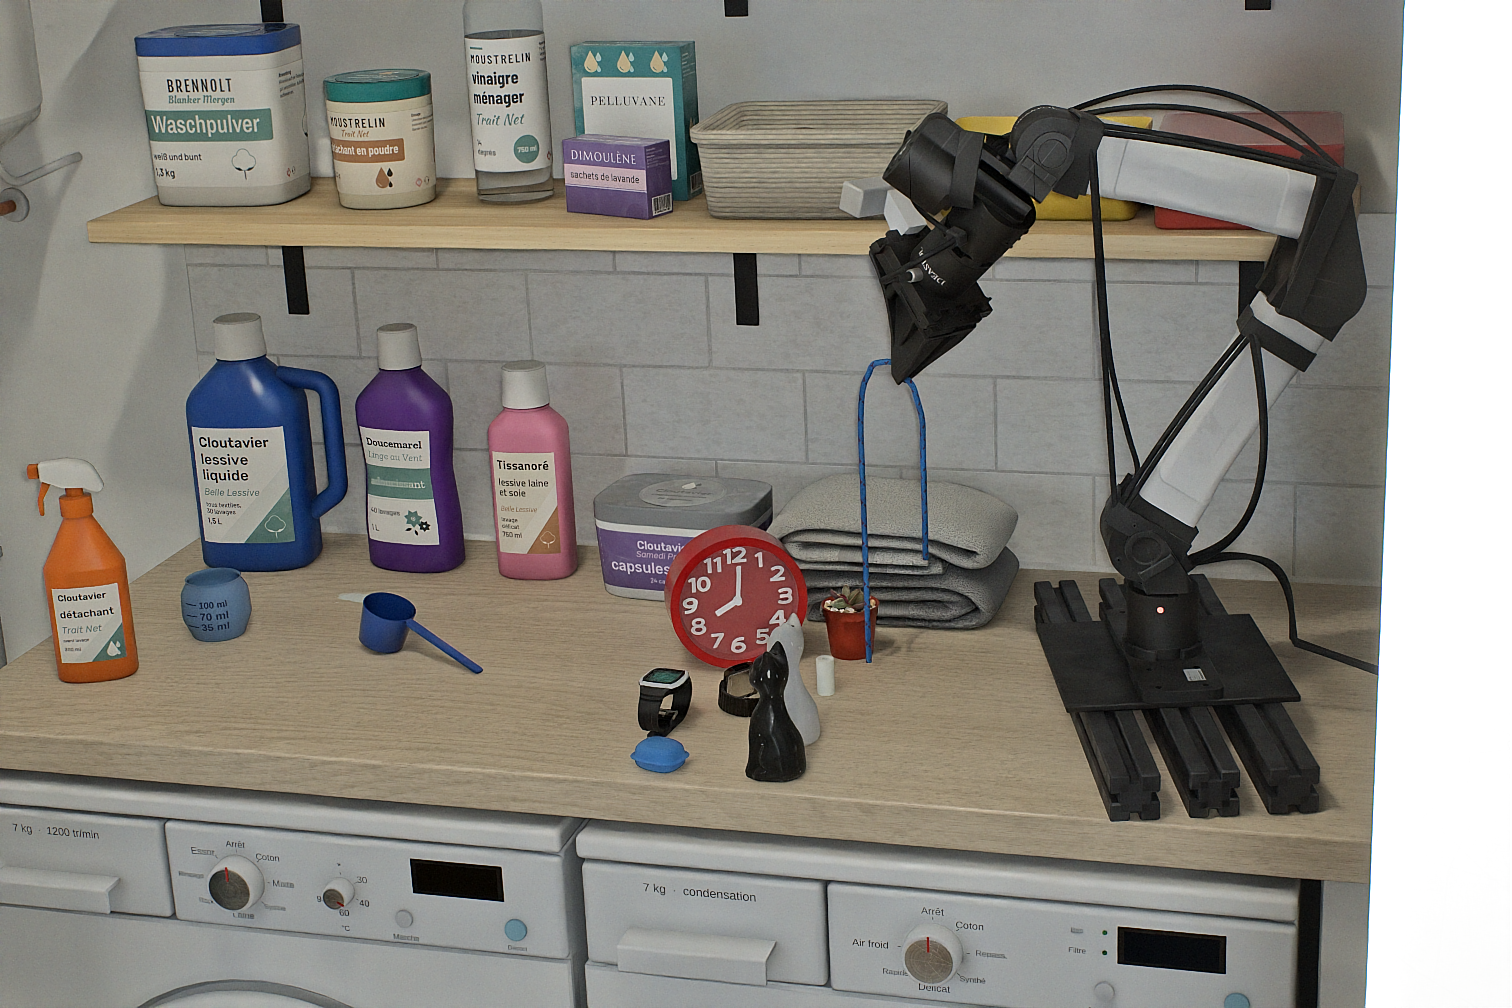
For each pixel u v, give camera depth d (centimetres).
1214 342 234.4
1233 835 186.9
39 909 221.6
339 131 234.6
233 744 211.6
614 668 225.0
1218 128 216.3
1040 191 192.8
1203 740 194.1
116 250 266.3
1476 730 28.0
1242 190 194.0
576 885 208.2
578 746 207.9
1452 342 26.7
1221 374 197.0
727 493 242.1
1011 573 238.4
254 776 210.7
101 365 271.4
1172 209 209.6
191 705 220.8
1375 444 233.1
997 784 196.7
